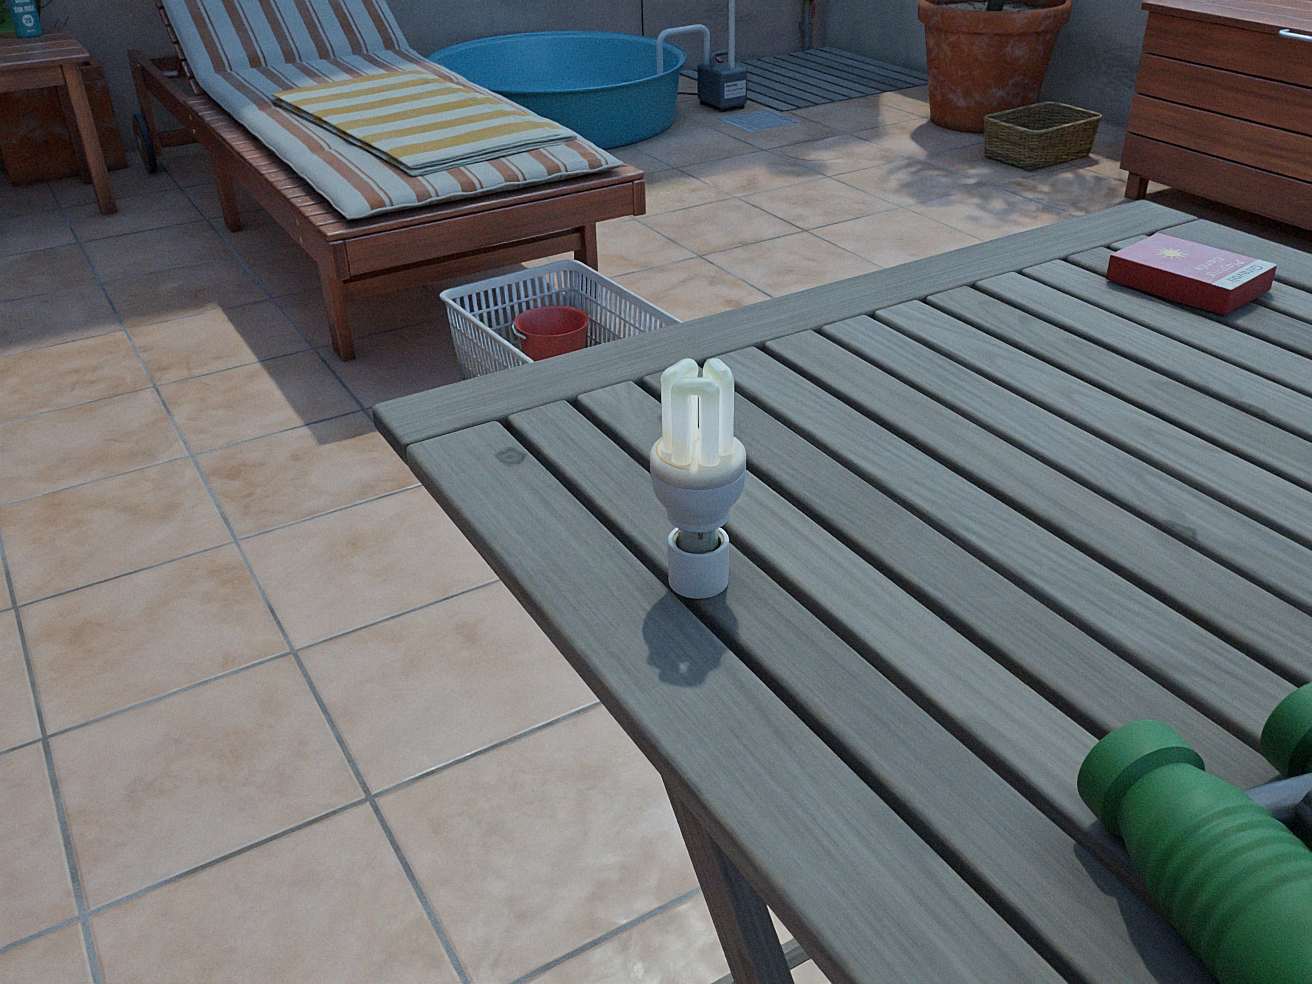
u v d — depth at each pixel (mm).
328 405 2291
